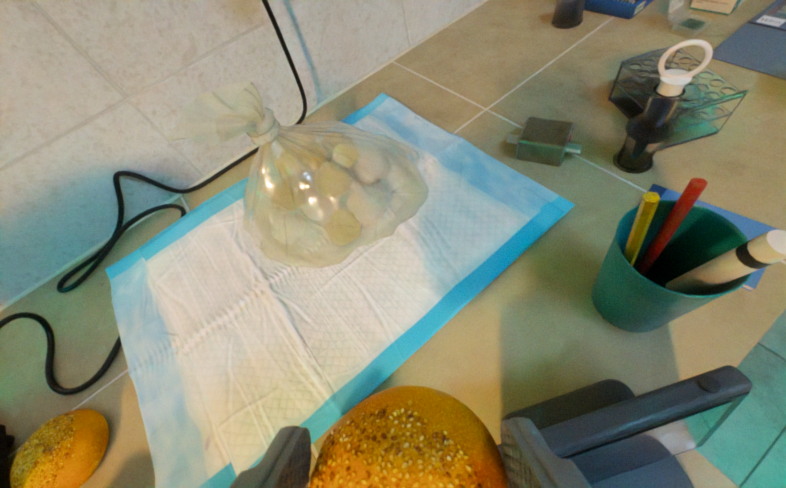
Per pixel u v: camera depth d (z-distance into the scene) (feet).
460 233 1.185
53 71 1.150
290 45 1.557
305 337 1.079
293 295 1.183
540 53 1.676
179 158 1.559
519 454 0.367
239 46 1.437
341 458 0.393
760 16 1.480
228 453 0.944
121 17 1.171
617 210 1.134
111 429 1.079
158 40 1.267
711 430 0.654
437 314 1.050
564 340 0.952
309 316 1.126
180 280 1.297
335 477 0.386
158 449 1.010
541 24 1.809
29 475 0.934
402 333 1.038
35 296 1.472
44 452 0.962
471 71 1.711
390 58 1.920
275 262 1.280
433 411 0.414
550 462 0.338
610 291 0.844
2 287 1.441
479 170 1.331
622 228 0.819
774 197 1.050
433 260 1.143
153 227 1.560
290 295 1.184
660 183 1.156
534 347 0.957
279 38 1.375
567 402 0.839
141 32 1.225
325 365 1.019
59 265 1.524
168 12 1.237
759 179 1.092
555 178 1.255
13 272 1.432
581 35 1.688
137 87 1.312
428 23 1.933
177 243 1.407
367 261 1.202
